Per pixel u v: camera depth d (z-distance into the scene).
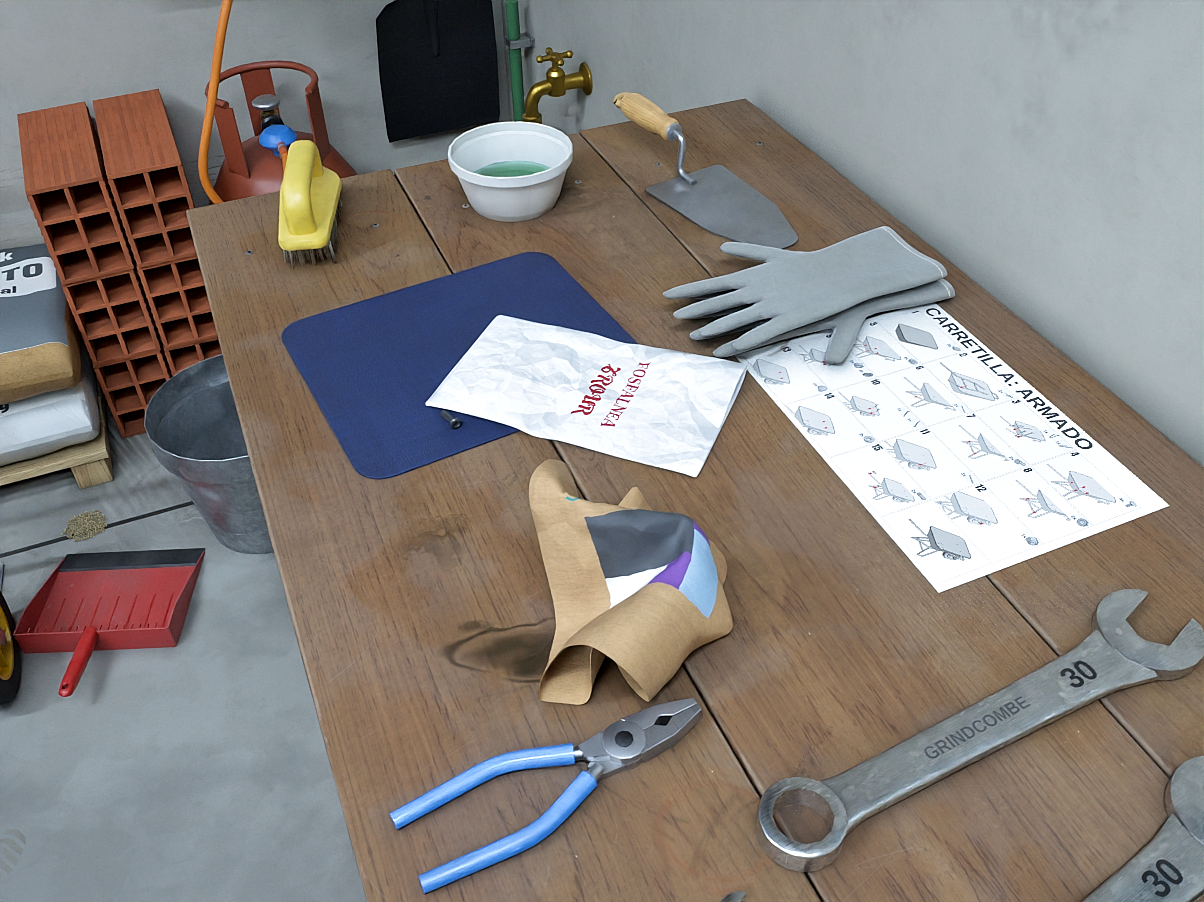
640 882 0.585
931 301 0.988
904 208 1.129
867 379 0.914
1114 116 0.840
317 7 2.078
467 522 0.793
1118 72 0.824
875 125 1.136
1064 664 0.678
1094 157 0.870
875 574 0.751
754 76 1.343
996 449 0.846
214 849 1.448
